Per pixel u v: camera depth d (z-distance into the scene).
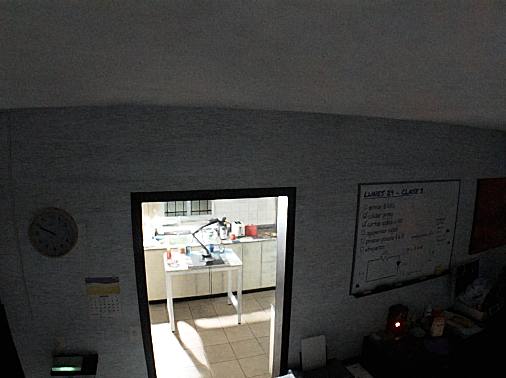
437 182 2.681
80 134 1.738
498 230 3.104
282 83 1.037
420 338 2.526
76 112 1.714
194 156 1.978
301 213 2.273
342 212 2.388
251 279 4.938
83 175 1.773
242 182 2.101
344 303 2.517
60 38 0.492
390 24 0.440
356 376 2.374
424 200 2.651
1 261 1.647
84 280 1.840
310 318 2.425
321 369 2.282
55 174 1.716
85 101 1.487
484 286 2.688
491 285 3.284
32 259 1.717
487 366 2.579
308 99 1.456
